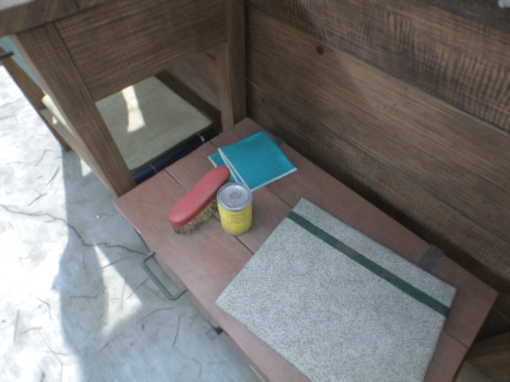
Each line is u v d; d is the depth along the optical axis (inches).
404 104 25.66
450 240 30.58
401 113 26.33
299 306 24.64
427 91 23.67
